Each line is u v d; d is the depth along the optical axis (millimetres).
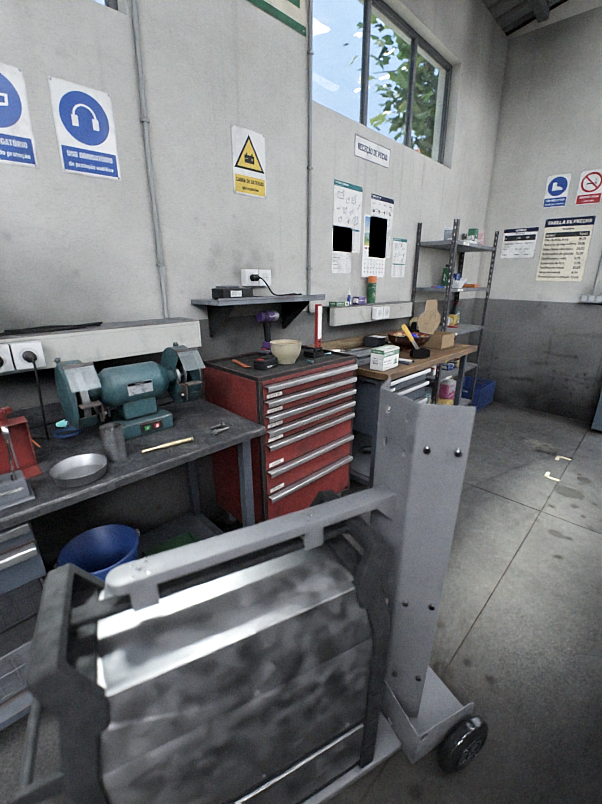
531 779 1003
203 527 1841
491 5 3050
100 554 1469
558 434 3377
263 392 1533
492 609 1568
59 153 1235
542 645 1402
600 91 2993
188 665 587
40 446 1201
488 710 1185
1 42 1058
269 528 740
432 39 2585
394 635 969
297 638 681
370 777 1019
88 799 529
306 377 1665
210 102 1558
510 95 3458
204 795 670
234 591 725
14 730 1112
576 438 3290
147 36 1328
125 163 1389
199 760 631
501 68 3371
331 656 722
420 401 2373
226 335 1913
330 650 720
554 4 3050
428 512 824
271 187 1888
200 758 631
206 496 2074
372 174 2421
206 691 605
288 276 2117
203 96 1531
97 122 1289
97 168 1326
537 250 3628
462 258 3643
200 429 1354
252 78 1665
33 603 1315
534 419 3746
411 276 3078
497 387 4235
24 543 936
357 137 2238
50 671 488
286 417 1627
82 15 1177
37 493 940
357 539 800
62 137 1229
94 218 1362
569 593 1641
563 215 3405
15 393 1317
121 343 1378
